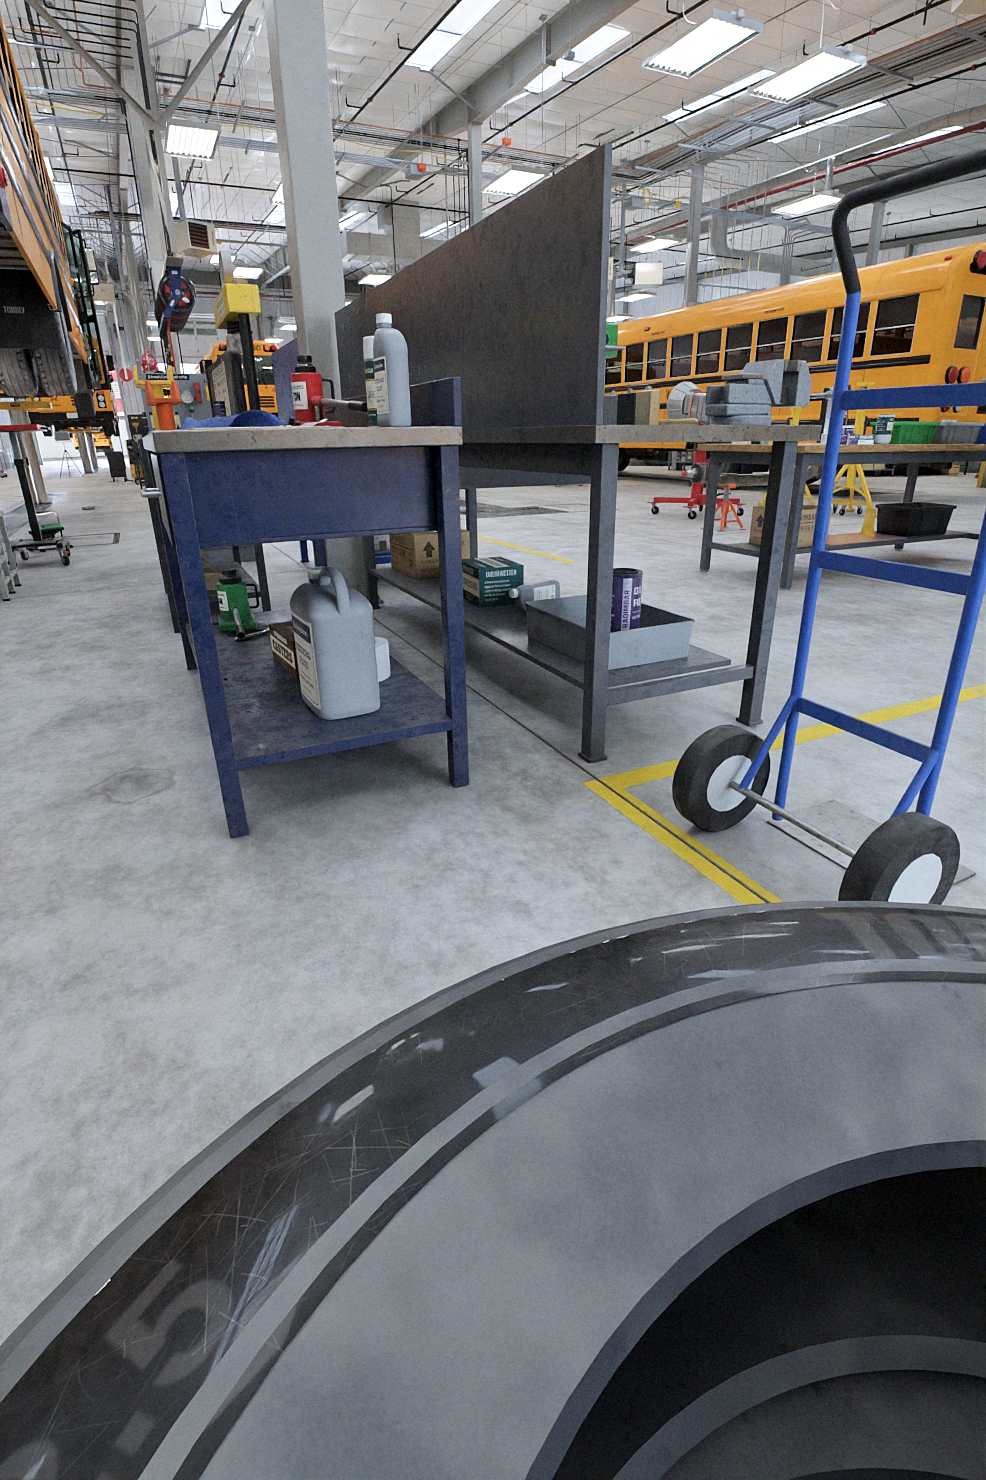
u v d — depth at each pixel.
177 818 1.782
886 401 1.256
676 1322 0.488
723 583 4.480
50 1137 0.958
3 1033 1.131
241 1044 1.110
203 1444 0.237
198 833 1.713
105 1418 0.244
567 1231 0.318
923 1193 0.572
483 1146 0.344
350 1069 0.398
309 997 1.204
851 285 1.253
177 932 1.367
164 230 10.917
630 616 2.223
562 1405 0.267
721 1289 0.508
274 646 2.316
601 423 1.667
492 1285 0.295
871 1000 0.431
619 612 2.217
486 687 2.680
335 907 1.436
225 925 1.386
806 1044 0.405
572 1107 0.366
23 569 5.413
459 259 2.127
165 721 2.401
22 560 5.845
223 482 1.466
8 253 5.387
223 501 1.479
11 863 1.596
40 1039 1.120
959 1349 0.447
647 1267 0.312
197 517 1.468
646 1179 0.342
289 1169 0.335
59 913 1.424
